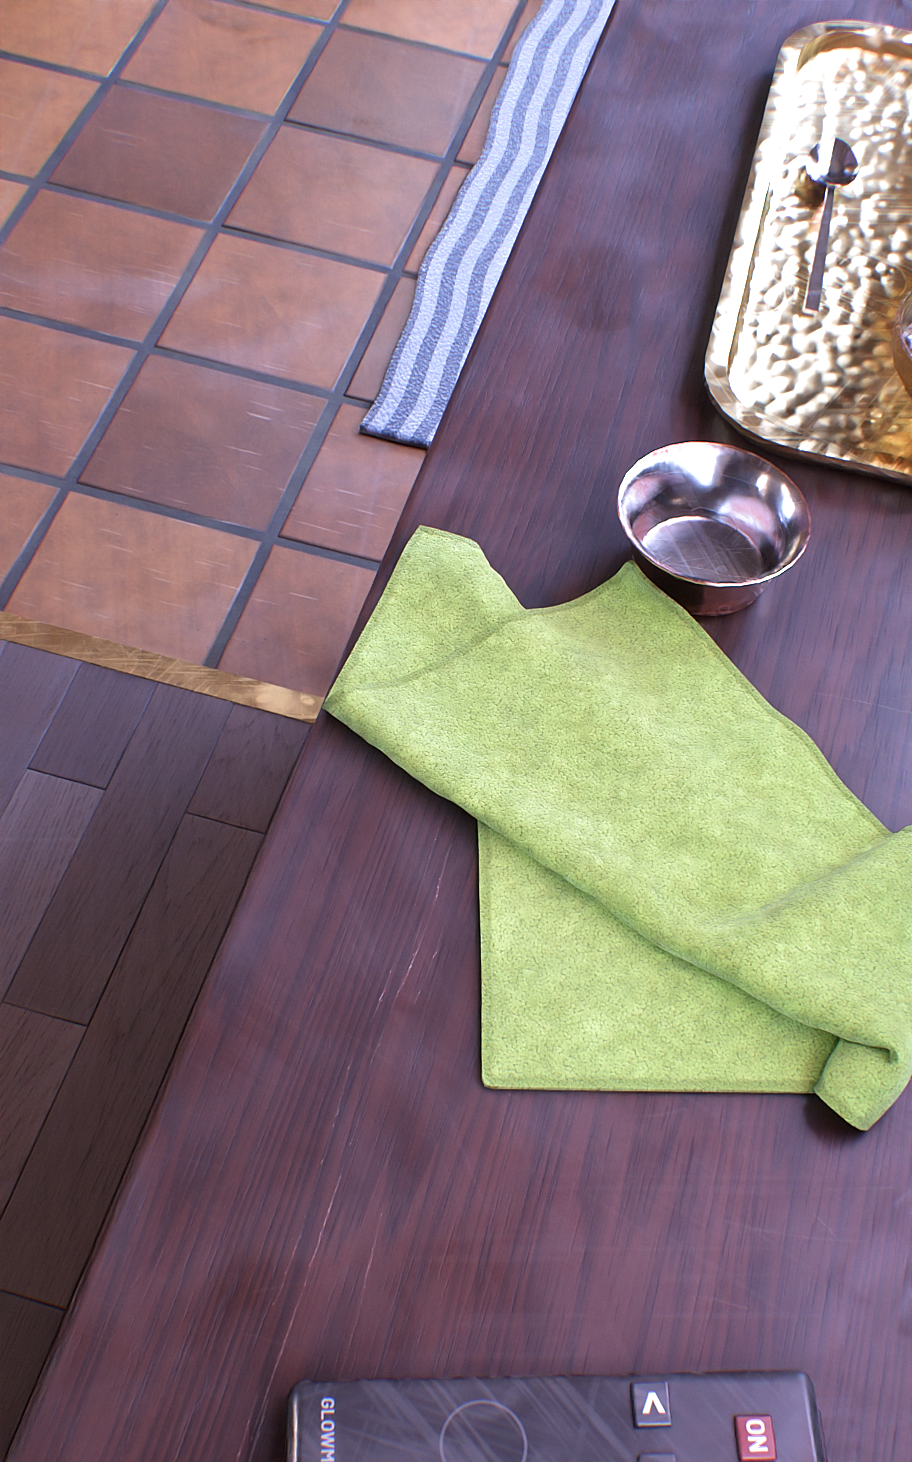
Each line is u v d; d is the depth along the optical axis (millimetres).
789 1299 635
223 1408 598
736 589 790
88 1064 1426
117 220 2013
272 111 2151
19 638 1662
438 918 713
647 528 837
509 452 865
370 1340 615
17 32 2199
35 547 1732
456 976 699
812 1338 628
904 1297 639
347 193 2072
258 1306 619
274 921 706
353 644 790
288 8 2273
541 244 955
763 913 710
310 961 697
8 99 2123
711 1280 637
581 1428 587
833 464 869
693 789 745
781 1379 602
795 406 895
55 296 1935
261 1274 625
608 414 885
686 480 834
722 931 704
